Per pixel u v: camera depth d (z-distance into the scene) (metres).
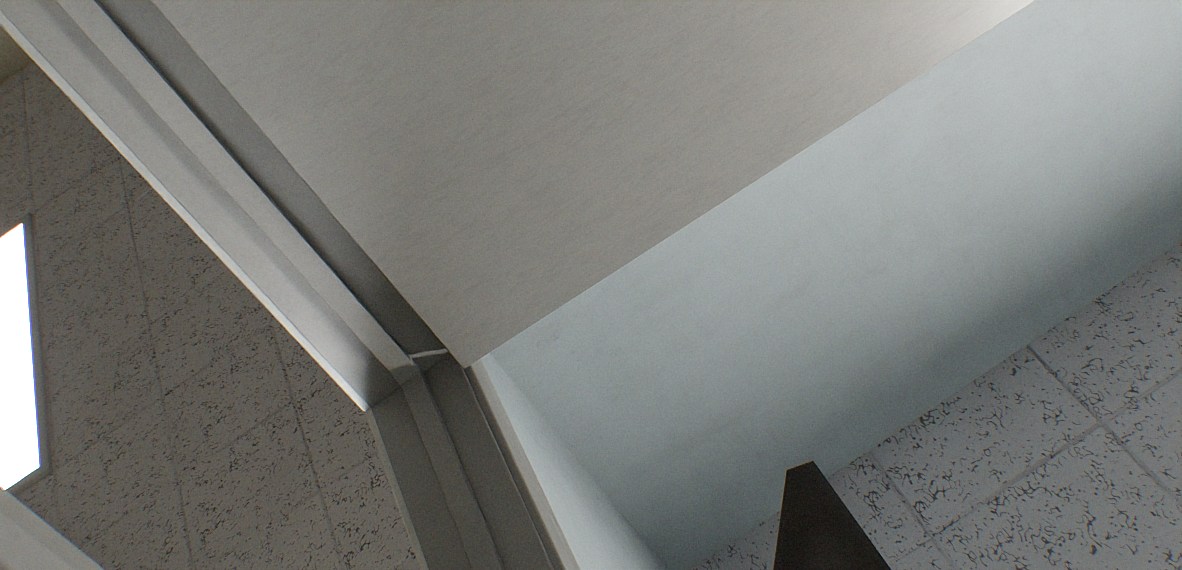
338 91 1.563
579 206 1.725
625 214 1.750
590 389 2.220
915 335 2.373
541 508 1.623
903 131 2.156
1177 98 2.290
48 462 3.564
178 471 3.323
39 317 4.058
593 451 2.285
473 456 1.701
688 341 2.232
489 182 1.674
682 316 2.204
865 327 2.330
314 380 3.308
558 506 1.828
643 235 1.773
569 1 1.583
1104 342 2.395
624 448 2.302
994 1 1.738
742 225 2.152
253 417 3.323
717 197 1.774
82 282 4.090
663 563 2.460
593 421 2.254
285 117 1.561
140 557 3.188
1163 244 2.444
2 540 0.527
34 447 3.645
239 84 1.527
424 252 1.698
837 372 2.361
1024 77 2.175
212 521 3.155
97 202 4.356
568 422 2.240
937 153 2.197
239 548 3.057
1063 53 2.175
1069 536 2.203
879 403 2.426
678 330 2.215
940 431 2.433
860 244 2.240
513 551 1.577
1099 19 2.164
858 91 1.751
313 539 2.969
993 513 2.288
